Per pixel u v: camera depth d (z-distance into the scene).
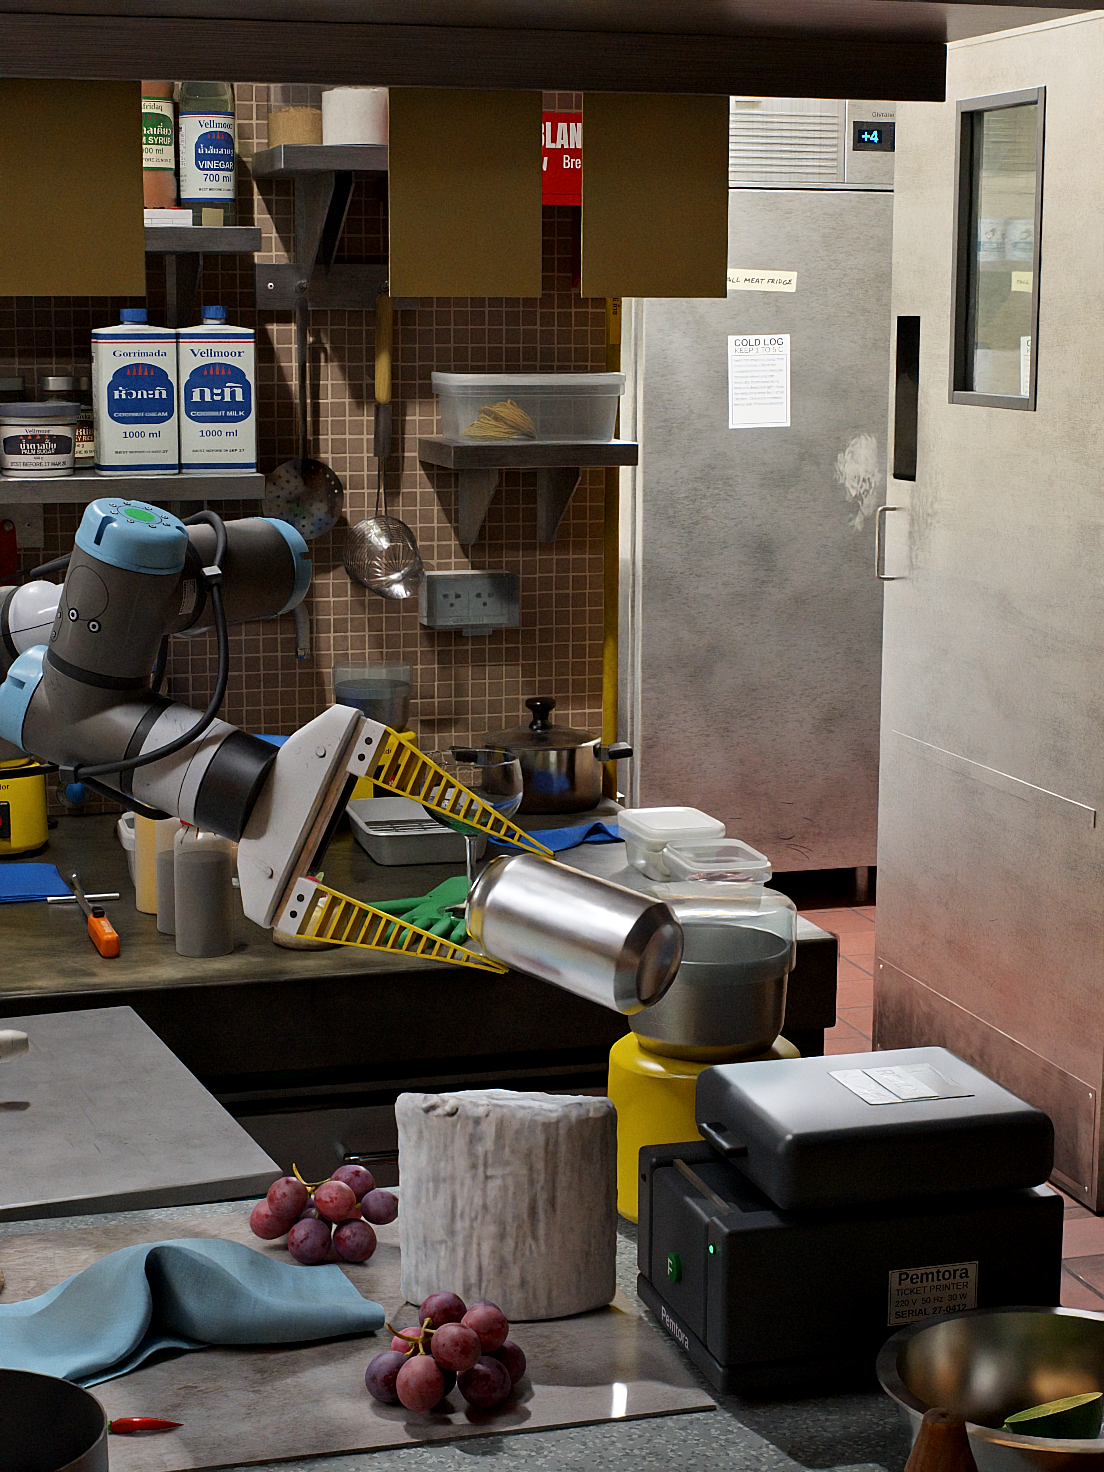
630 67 1.195
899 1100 1.331
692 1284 1.318
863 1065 1.394
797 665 6.001
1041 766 4.209
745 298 5.818
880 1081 1.362
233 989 2.545
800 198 5.816
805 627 5.991
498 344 3.426
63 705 1.478
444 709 3.488
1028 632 4.233
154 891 2.809
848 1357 1.300
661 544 5.858
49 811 3.358
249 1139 1.785
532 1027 2.642
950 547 4.508
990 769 4.386
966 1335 1.241
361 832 3.131
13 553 3.236
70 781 1.484
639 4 1.080
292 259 3.330
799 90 1.220
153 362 3.089
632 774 5.992
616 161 1.222
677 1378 1.316
